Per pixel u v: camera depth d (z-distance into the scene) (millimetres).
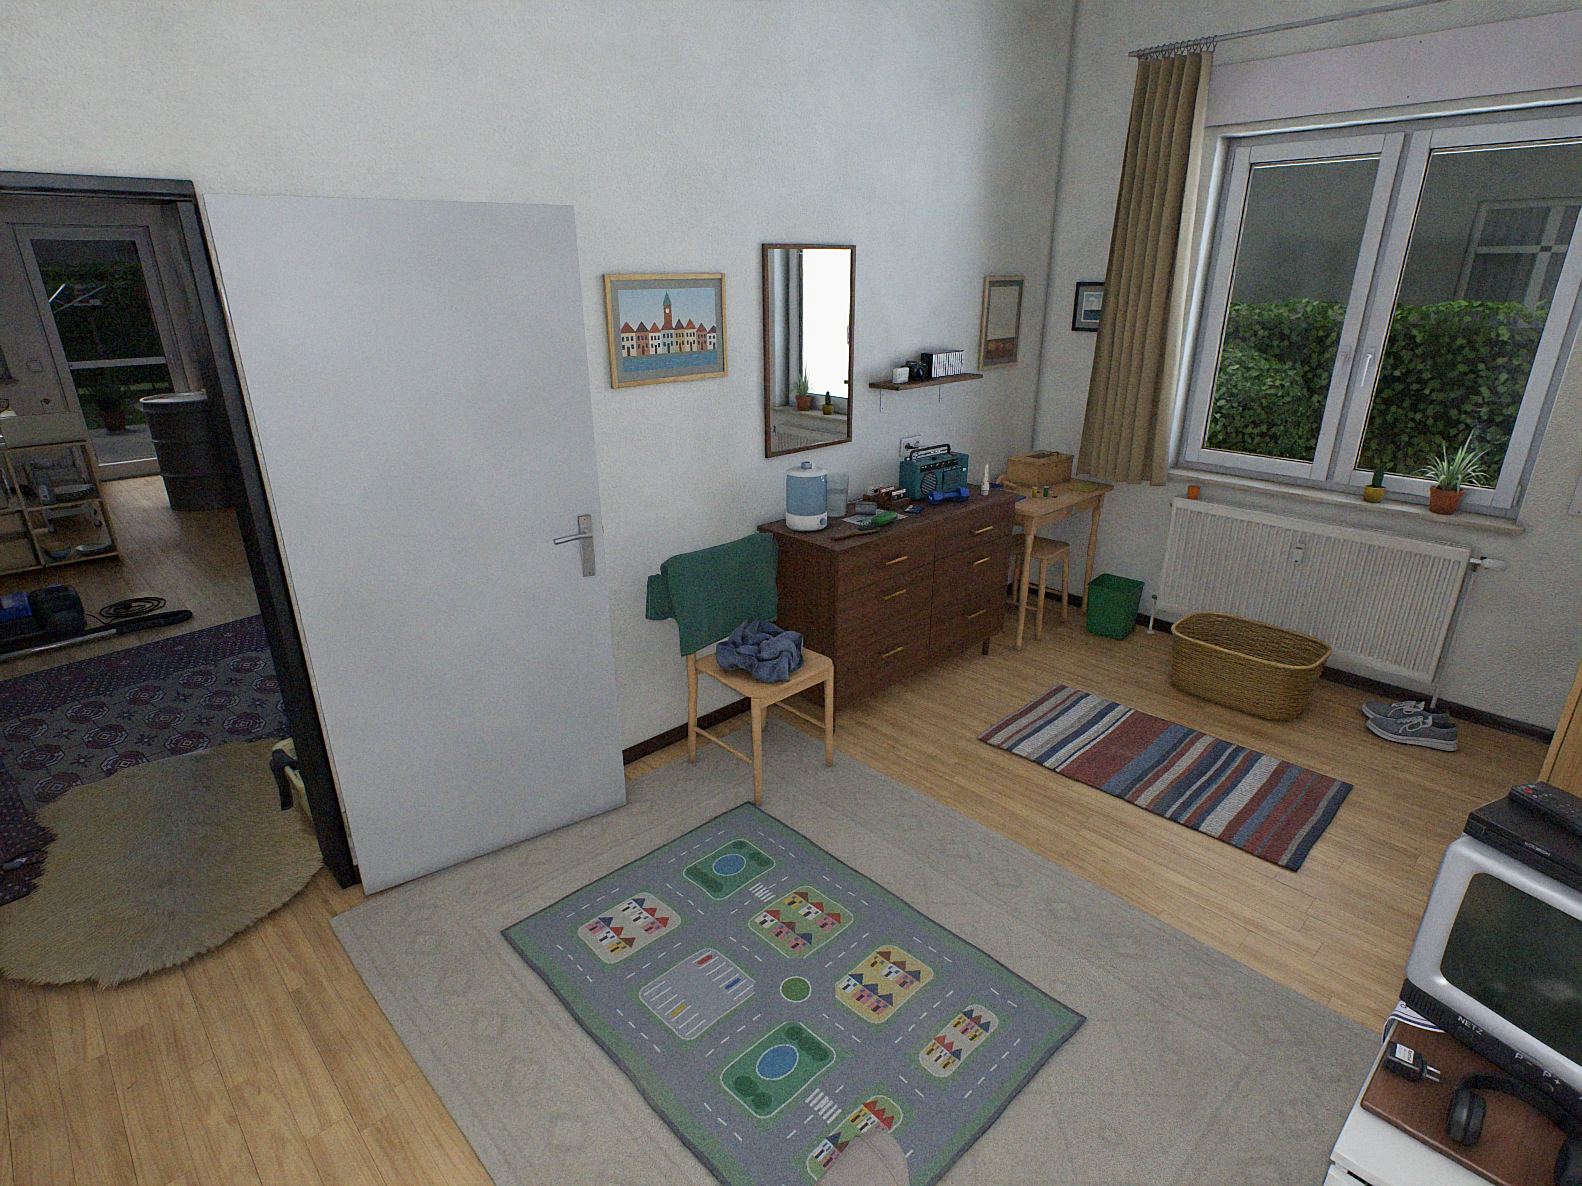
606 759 2977
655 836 2915
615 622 3147
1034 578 5042
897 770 3299
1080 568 4805
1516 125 3152
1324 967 2367
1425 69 3206
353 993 2297
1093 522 4545
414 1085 2038
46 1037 2169
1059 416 4662
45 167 1809
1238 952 2420
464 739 2663
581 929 2500
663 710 3425
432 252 2209
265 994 2295
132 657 4274
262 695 3889
